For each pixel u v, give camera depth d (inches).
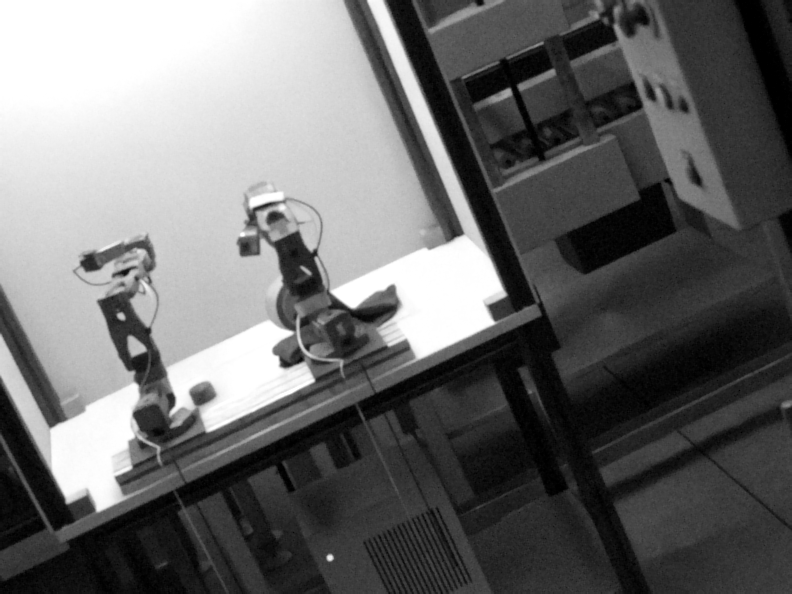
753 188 85.16
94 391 142.95
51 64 134.64
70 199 138.05
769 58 86.03
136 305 142.19
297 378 126.19
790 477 166.32
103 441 133.90
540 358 130.08
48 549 211.97
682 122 86.07
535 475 172.70
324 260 146.39
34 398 139.91
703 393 176.55
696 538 162.11
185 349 144.55
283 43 140.27
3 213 136.56
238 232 143.34
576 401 197.72
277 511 198.68
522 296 127.86
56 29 134.02
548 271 238.26
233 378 136.25
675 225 237.51
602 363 179.74
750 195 85.20
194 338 144.55
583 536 148.38
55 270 139.19
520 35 161.89
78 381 142.28
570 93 166.57
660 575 158.43
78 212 138.55
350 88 143.09
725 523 162.77
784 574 151.72
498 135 172.47
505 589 144.80
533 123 173.36
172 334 143.84
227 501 194.02
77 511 121.09
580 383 201.73
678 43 81.88
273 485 205.64
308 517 140.05
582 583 141.53
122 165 138.70
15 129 135.09
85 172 137.86
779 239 93.47
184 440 122.36
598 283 198.62
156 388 124.57
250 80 140.22
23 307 139.13
